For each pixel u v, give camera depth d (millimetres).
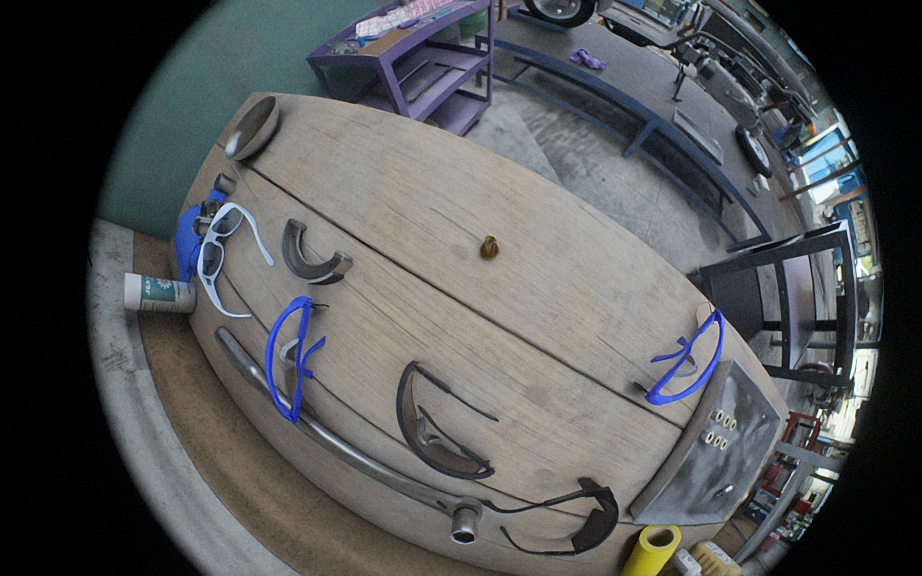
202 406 174
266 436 237
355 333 252
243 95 325
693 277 1117
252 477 163
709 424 237
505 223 262
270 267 258
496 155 269
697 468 229
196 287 256
